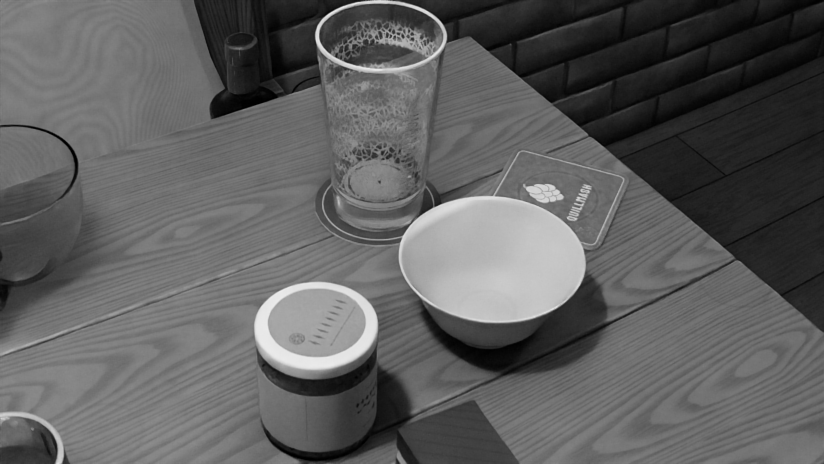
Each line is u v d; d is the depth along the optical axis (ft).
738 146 7.242
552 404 2.551
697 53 7.259
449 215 2.805
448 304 2.754
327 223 3.038
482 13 6.206
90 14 4.374
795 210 6.744
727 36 7.360
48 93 4.254
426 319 2.769
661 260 2.912
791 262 6.391
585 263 2.628
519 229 2.805
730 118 7.475
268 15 5.543
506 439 2.476
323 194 3.129
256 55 3.843
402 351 2.689
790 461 2.388
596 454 2.434
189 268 2.914
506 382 2.607
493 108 3.433
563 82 6.792
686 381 2.589
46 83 4.261
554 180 3.162
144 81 4.380
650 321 2.745
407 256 2.695
